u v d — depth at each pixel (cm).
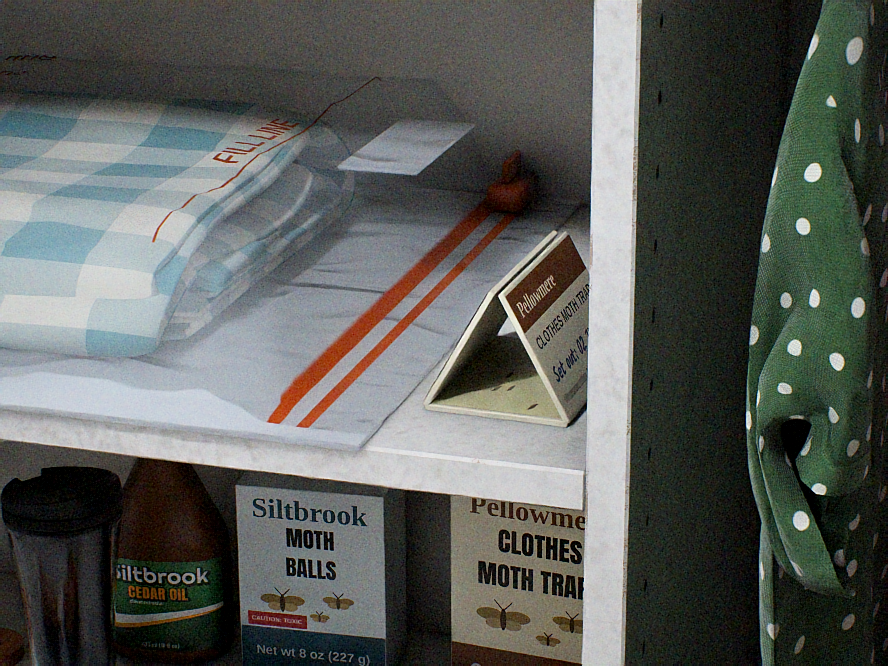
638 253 90.7
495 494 95.7
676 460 103.8
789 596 82.7
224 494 146.9
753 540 131.3
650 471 97.8
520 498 95.4
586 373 102.2
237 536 136.8
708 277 107.4
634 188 89.1
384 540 134.7
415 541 143.6
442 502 142.1
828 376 74.1
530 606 132.7
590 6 128.5
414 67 133.0
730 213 111.8
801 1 124.7
